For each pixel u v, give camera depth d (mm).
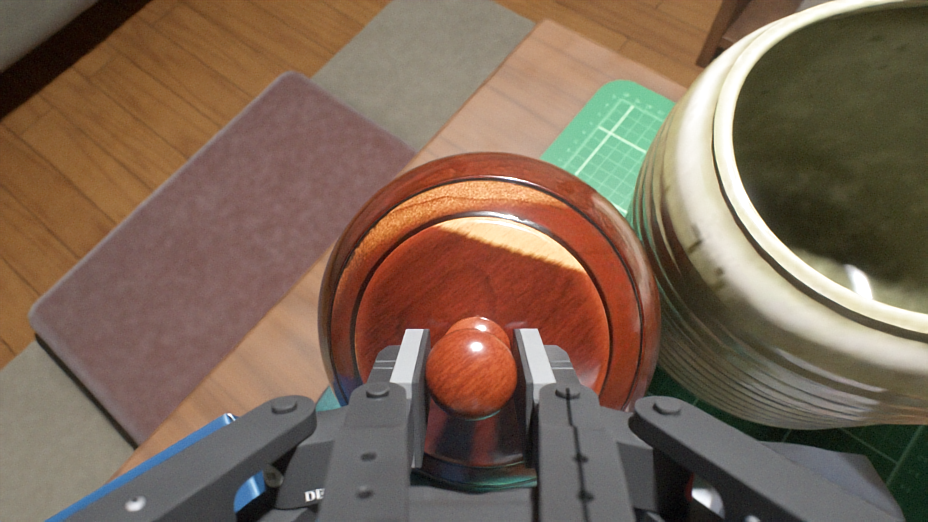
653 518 107
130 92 982
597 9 942
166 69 994
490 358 131
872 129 306
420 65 927
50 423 756
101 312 737
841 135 318
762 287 201
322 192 773
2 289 854
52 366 788
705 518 107
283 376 375
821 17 232
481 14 955
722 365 241
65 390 772
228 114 940
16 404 772
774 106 311
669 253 235
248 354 383
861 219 342
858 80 287
